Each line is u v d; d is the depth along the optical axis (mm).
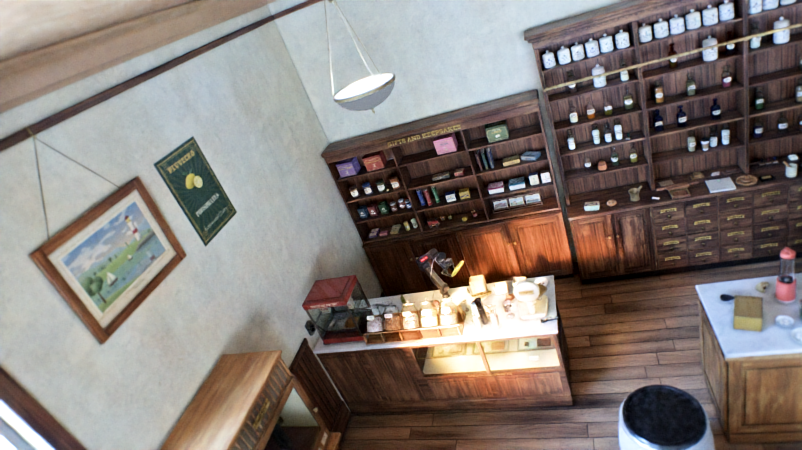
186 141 3359
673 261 4688
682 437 2525
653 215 4482
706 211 4332
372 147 4943
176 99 3342
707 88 4106
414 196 5320
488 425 4100
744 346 2866
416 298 4446
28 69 2333
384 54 4669
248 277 3727
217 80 3784
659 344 4167
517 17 4215
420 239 5399
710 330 3156
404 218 5643
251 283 3748
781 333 2847
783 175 4072
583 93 4237
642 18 3782
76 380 2378
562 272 5206
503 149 4896
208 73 3699
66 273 2394
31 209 2320
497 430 4029
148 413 2718
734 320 2947
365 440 4415
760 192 4122
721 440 3325
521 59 4403
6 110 2273
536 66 4406
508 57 4420
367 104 3102
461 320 3968
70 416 2319
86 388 2417
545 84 4400
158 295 2927
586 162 4763
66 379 2334
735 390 3024
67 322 2388
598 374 4136
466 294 4244
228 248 3577
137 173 2937
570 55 4254
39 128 2396
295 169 4625
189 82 3490
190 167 3353
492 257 5311
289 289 4197
